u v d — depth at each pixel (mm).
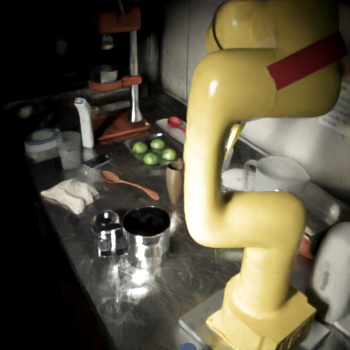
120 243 899
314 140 997
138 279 807
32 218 1750
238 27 535
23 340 1622
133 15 1236
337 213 939
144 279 807
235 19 532
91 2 3539
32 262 2020
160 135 1348
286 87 417
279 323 608
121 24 1230
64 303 1569
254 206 527
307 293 737
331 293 681
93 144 1284
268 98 422
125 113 1496
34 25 3376
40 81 1562
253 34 529
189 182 494
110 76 1282
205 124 436
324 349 672
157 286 792
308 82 417
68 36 1741
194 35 1341
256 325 604
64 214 985
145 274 819
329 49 415
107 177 1126
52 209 1001
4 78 1700
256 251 575
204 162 459
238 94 417
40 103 1527
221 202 514
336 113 911
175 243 904
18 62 3454
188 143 475
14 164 1587
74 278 1686
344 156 927
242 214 522
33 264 2008
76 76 1706
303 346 656
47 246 1719
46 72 1630
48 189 1066
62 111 1590
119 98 1699
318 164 1006
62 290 1626
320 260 684
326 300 695
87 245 890
